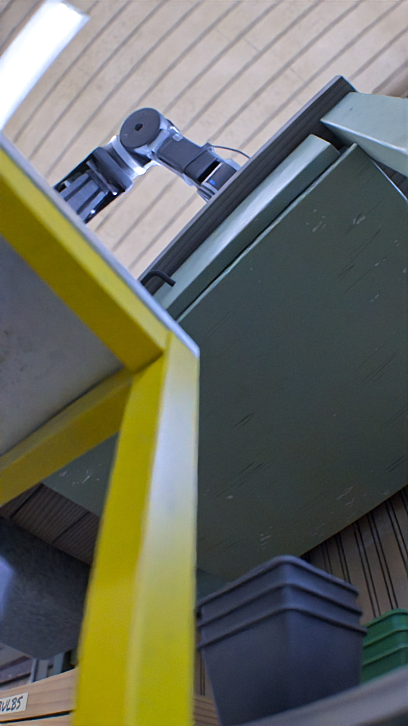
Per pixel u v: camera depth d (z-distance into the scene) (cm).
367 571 81.7
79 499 80.9
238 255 60.7
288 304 62.3
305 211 56.0
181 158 86.7
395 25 192.3
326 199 55.2
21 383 39.6
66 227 31.7
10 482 41.3
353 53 202.7
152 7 191.4
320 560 92.9
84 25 194.8
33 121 220.3
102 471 77.2
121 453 27.7
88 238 33.4
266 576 30.4
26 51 181.4
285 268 59.8
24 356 38.2
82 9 189.9
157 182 239.8
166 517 22.7
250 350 65.7
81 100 216.0
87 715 14.0
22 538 104.8
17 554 100.8
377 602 75.2
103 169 93.6
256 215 58.1
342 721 16.2
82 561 112.6
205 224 70.4
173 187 241.4
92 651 16.7
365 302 62.1
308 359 66.5
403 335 64.6
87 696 14.8
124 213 248.0
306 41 200.7
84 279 31.4
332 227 57.0
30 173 30.9
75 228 32.9
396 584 74.4
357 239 57.7
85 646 17.2
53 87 211.7
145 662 15.5
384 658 32.8
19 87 192.7
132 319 33.0
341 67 207.2
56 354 38.1
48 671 144.7
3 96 194.8
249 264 59.6
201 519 83.2
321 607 29.1
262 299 62.0
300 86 213.5
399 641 33.1
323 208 55.8
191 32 199.2
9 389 39.9
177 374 33.3
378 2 186.1
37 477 40.8
